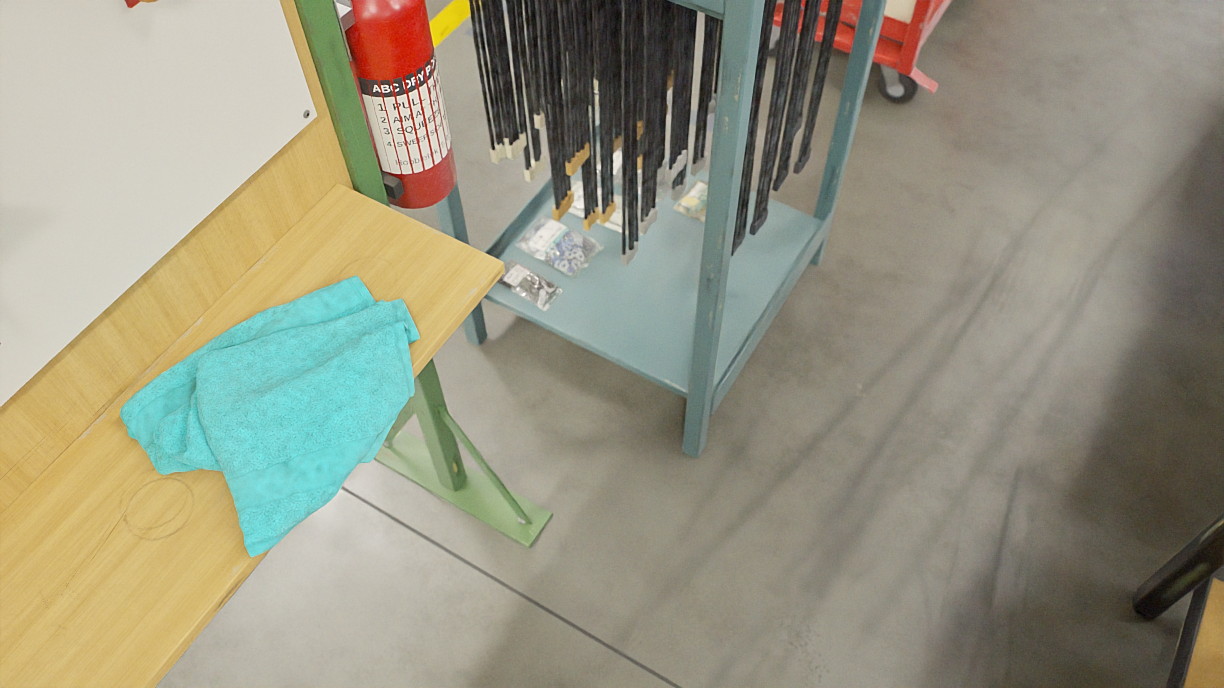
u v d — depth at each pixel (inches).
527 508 73.50
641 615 69.16
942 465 75.61
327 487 36.82
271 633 68.55
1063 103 98.45
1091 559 71.18
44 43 29.49
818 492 74.42
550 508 73.84
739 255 79.84
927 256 87.31
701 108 64.23
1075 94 99.20
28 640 34.02
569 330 75.76
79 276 34.47
